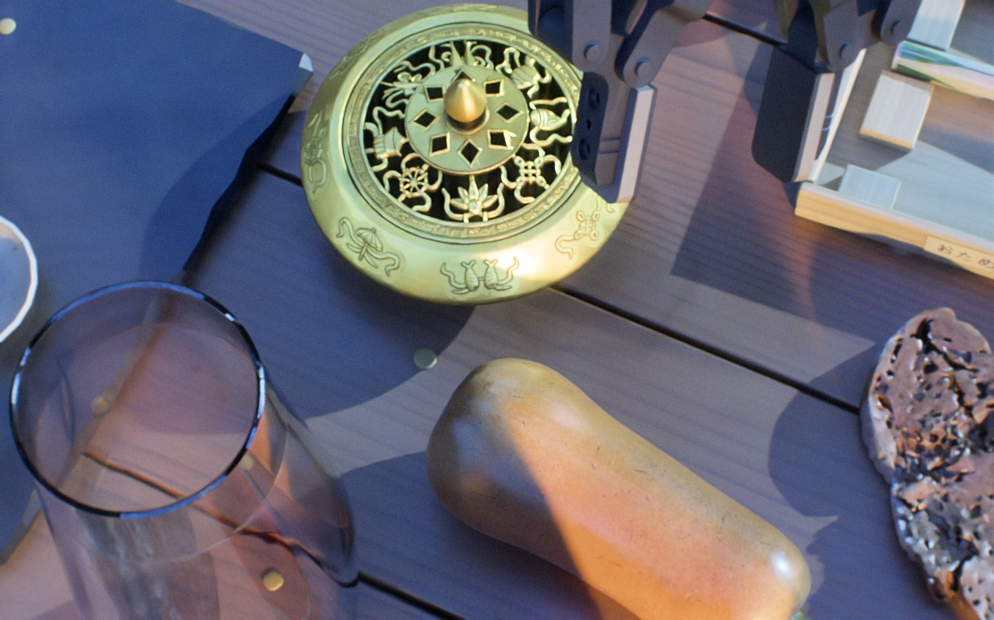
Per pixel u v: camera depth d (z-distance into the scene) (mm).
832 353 751
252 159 779
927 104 775
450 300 733
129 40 798
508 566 724
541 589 720
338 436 744
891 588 717
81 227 767
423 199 734
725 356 754
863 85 787
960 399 732
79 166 777
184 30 799
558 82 750
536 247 729
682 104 792
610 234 743
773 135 655
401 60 756
